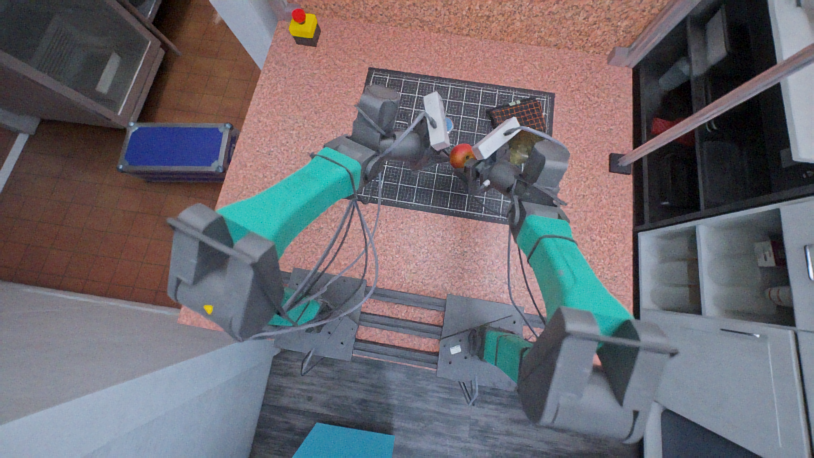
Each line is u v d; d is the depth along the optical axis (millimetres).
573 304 245
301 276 657
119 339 983
